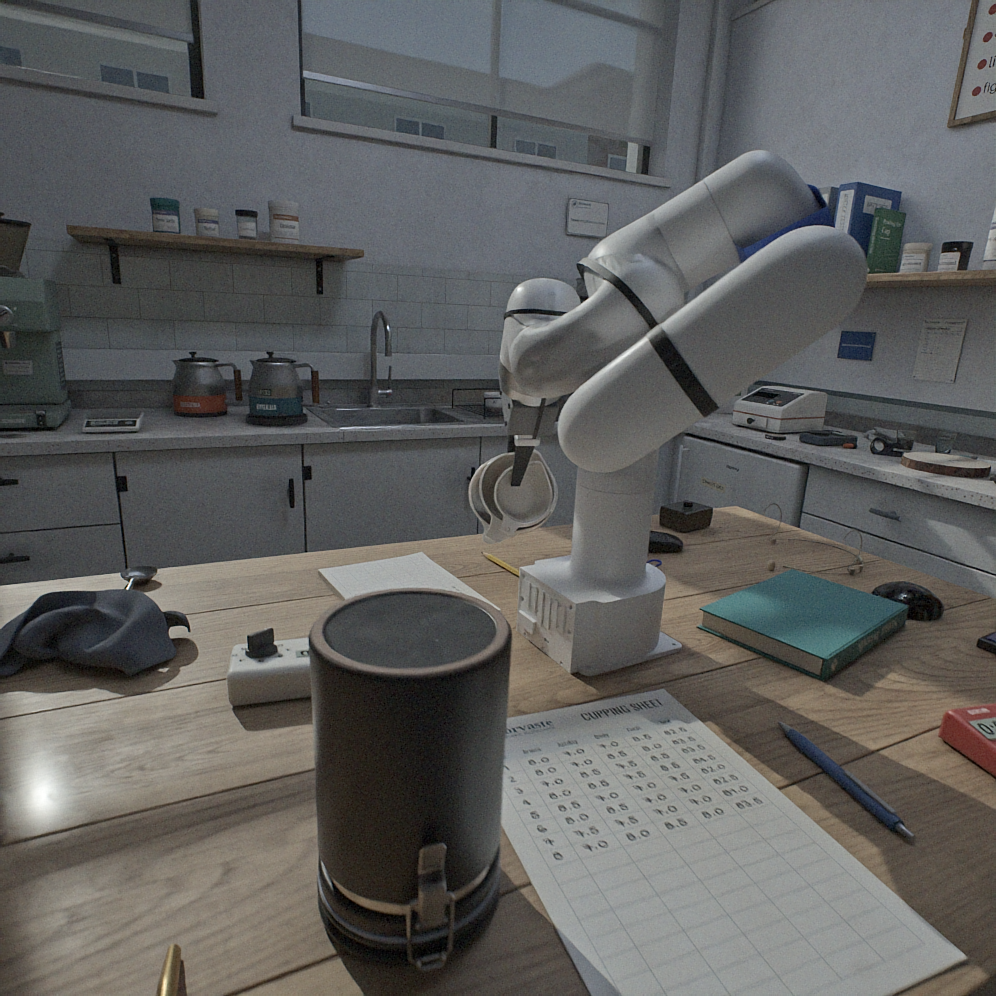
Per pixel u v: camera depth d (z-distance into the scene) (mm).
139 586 806
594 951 362
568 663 657
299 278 2430
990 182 2098
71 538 1799
